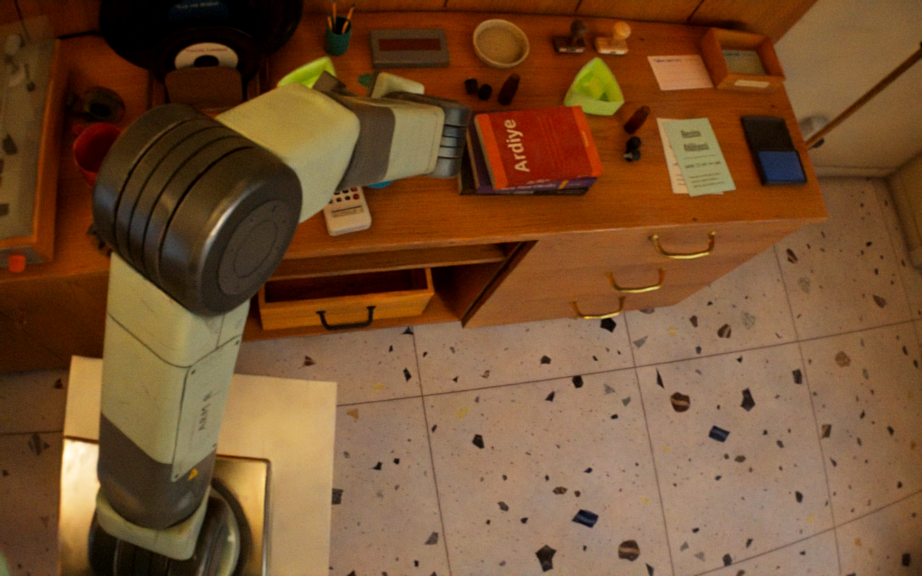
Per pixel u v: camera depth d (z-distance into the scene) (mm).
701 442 1947
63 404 1564
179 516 508
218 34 915
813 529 1954
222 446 997
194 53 941
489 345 1881
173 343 401
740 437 1982
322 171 450
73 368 969
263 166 371
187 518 524
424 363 1825
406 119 558
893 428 2137
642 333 2000
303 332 1614
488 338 1886
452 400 1814
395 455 1739
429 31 1167
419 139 593
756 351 2079
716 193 1238
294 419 1035
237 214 361
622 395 1930
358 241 1051
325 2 1133
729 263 1550
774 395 2051
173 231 352
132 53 944
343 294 1651
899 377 2204
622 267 1435
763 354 2082
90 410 959
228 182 356
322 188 464
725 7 1308
